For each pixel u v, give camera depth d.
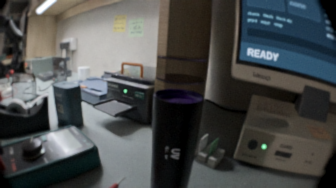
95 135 0.272
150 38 0.590
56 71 0.579
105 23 0.699
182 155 0.120
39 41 0.846
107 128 0.303
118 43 0.677
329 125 0.175
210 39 0.453
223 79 0.485
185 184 0.135
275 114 0.239
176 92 0.144
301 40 0.214
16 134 0.208
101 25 0.715
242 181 0.175
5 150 0.123
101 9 0.699
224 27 0.448
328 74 0.183
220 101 0.503
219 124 0.348
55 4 0.639
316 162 0.135
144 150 0.246
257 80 0.278
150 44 0.595
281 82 0.251
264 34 0.258
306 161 0.146
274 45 0.249
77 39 0.846
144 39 0.604
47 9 0.694
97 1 0.650
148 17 0.576
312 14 0.185
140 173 0.194
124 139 0.272
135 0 0.589
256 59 0.274
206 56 0.442
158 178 0.131
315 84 0.207
